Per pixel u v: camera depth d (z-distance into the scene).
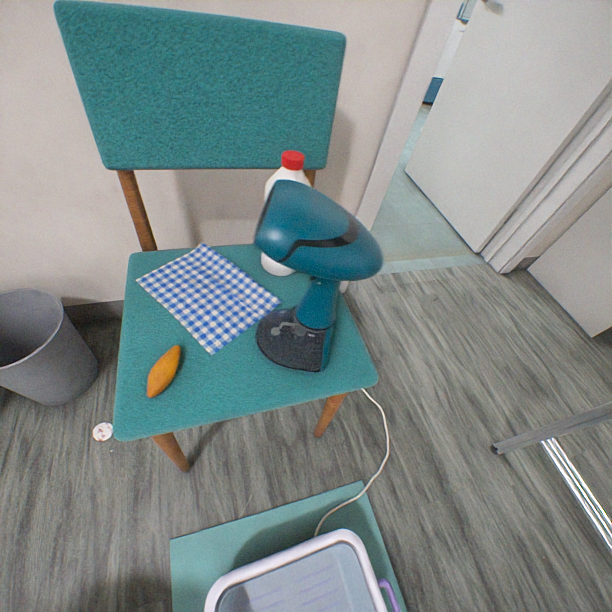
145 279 0.555
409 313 1.231
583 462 0.932
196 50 0.400
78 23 0.345
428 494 0.810
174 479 0.742
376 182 0.829
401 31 0.559
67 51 0.363
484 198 1.475
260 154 0.531
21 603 0.554
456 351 1.143
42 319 0.787
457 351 1.144
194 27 0.382
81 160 0.589
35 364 0.633
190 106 0.447
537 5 1.104
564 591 0.704
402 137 0.736
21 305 0.731
